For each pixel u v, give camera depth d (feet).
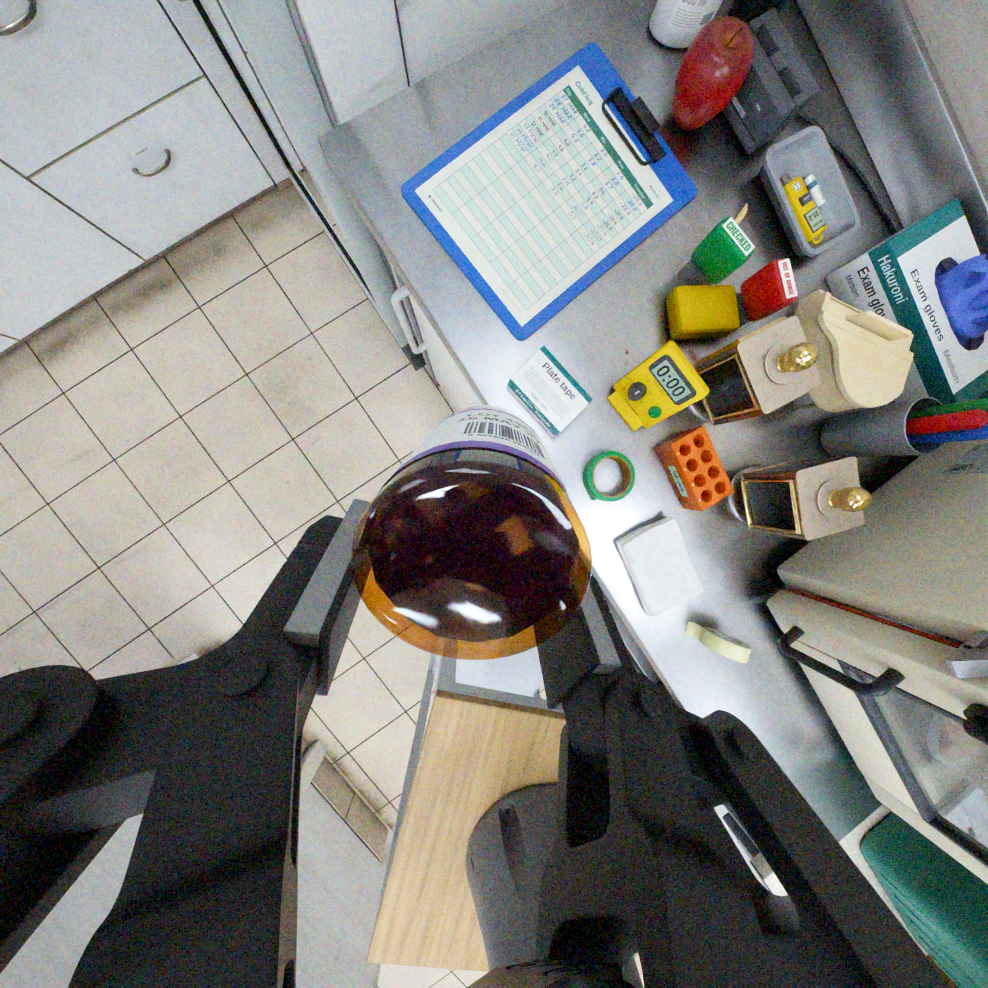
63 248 2.769
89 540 3.652
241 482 3.830
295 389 3.850
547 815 1.421
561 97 1.192
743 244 1.064
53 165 2.329
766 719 1.462
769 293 1.127
